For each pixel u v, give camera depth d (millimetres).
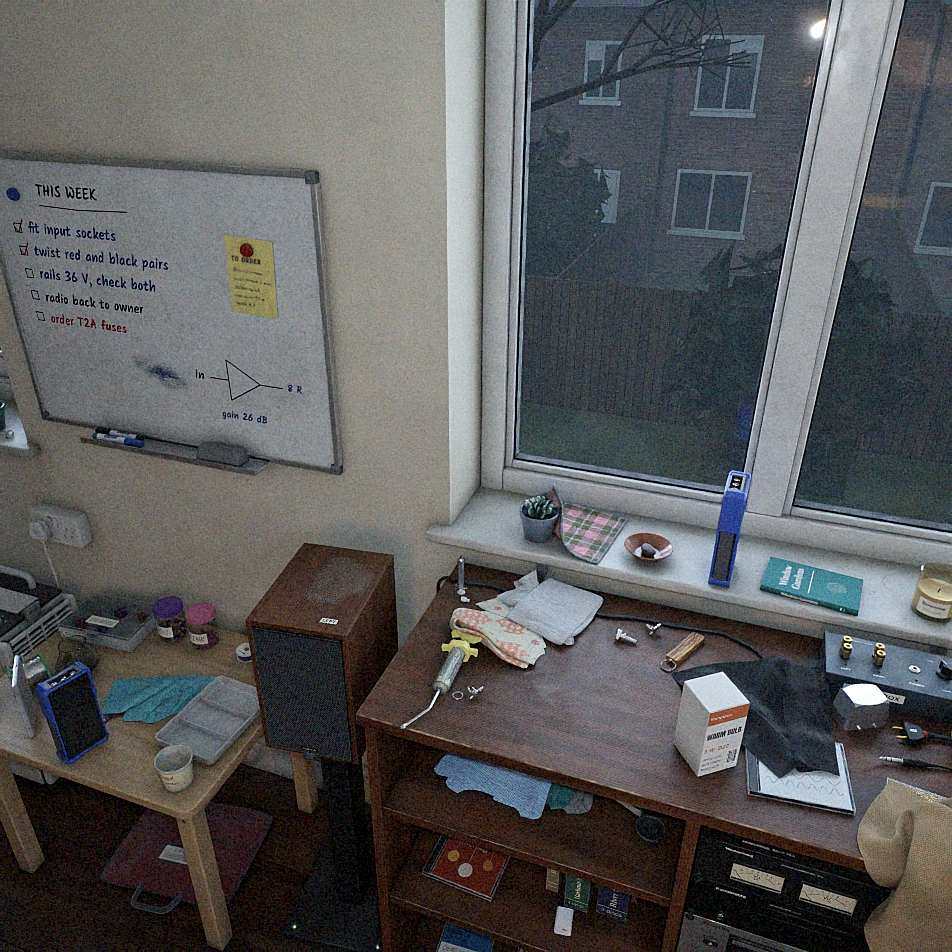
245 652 1917
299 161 1420
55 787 2187
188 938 1838
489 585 1577
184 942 1830
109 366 1780
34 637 2055
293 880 1966
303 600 1460
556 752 1215
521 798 1390
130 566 2086
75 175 1583
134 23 1411
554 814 1378
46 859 2013
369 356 1550
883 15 1190
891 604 1440
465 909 1480
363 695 1501
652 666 1383
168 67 1426
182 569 2020
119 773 1625
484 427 1742
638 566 1541
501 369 1666
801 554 1579
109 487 1977
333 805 1733
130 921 1873
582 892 1453
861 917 1135
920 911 1031
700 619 1496
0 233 1717
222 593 2008
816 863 1119
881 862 1048
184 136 1476
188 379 1718
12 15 1487
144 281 1641
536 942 1427
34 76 1529
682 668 1379
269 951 1813
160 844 2017
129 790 1589
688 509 1661
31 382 1906
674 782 1167
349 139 1370
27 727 1691
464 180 1419
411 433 1596
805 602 1444
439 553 1709
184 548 1982
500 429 1731
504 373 1669
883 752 1218
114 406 1830
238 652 1917
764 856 1146
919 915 1034
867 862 1057
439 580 1609
